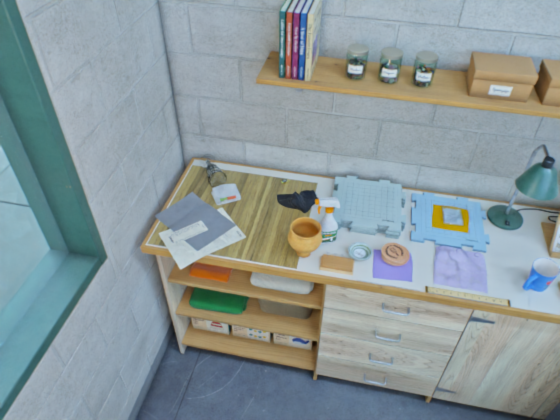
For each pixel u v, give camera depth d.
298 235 1.899
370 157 2.159
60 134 1.391
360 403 2.368
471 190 2.165
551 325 1.783
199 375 2.462
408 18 1.720
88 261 1.702
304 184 2.223
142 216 2.019
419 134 2.027
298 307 2.215
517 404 2.191
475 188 2.154
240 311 2.280
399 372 2.211
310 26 1.592
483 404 2.250
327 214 1.853
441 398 2.290
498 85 1.620
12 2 1.136
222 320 2.285
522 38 1.687
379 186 2.147
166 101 2.089
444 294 1.766
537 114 1.611
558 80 1.563
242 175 2.264
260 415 2.316
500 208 2.096
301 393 2.401
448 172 2.125
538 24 1.646
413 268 1.862
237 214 2.067
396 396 2.398
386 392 2.412
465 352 2.004
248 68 1.981
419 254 1.916
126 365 2.088
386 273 1.840
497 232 2.015
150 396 2.375
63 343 1.571
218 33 1.904
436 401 2.383
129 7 1.661
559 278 1.838
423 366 2.138
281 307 2.248
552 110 1.609
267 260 1.878
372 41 1.802
